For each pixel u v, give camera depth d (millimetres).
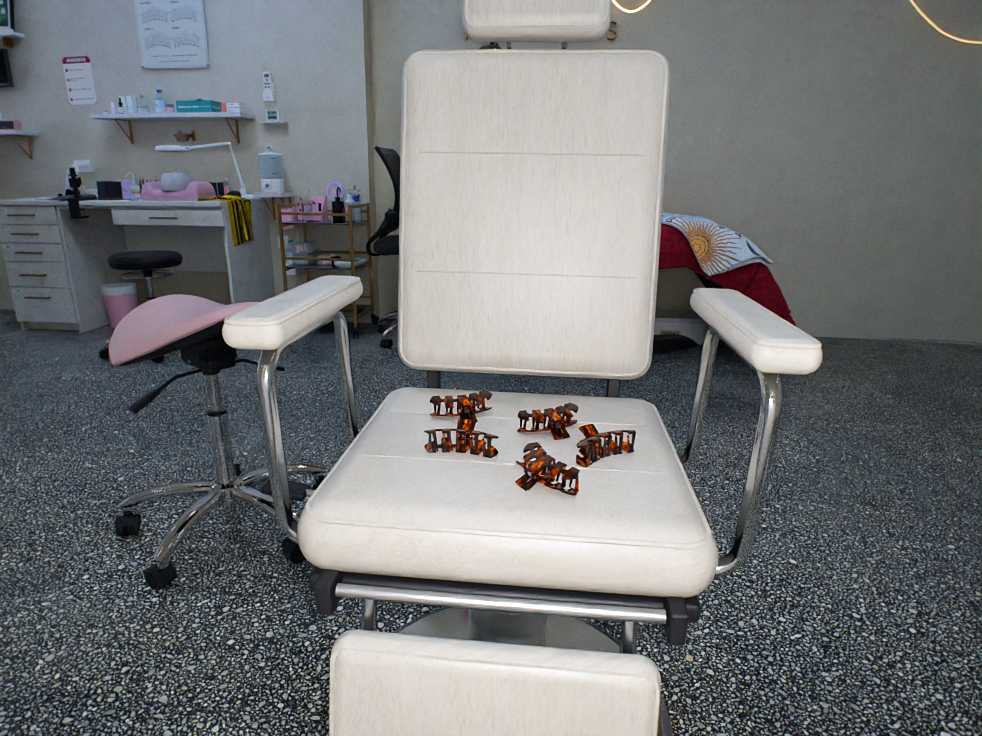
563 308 1025
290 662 1145
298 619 1259
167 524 1589
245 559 1453
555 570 662
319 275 3763
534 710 620
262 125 3516
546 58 975
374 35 3413
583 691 614
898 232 3441
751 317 728
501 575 673
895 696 1079
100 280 3612
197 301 1463
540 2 959
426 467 792
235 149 3576
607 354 1028
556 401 1034
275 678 1106
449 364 1067
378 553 680
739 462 2002
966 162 3288
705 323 3396
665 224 2887
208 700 1054
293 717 1026
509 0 963
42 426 2184
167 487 1522
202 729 997
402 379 2768
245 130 3535
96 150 3664
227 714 1027
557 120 984
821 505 1737
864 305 3588
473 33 993
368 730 640
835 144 3336
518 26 973
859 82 3227
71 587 1333
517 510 693
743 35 3219
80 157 3688
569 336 1031
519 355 1044
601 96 972
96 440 2080
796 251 3535
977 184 3316
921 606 1316
